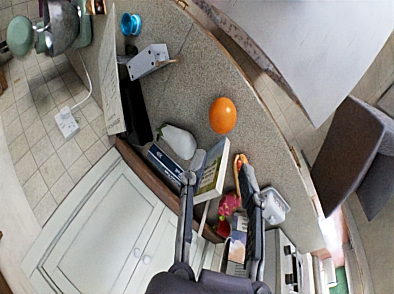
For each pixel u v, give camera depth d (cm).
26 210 16.2
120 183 51.8
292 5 14.0
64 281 18.3
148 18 26.0
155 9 24.2
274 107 101.2
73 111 45.0
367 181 39.2
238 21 20.2
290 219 42.0
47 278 13.7
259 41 20.5
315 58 16.4
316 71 17.4
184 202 6.3
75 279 22.0
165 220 57.8
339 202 43.8
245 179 9.1
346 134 43.0
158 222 55.1
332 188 52.1
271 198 35.6
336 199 46.6
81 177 38.7
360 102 31.4
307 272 152.6
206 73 29.0
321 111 20.3
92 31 33.3
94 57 40.2
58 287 15.7
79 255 27.2
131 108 38.0
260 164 35.6
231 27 73.4
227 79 27.7
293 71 20.1
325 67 15.9
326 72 16.2
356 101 33.8
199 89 31.9
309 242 45.0
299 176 31.3
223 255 66.9
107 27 25.2
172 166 50.0
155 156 47.9
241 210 51.0
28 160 21.6
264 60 75.6
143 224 50.7
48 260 17.0
